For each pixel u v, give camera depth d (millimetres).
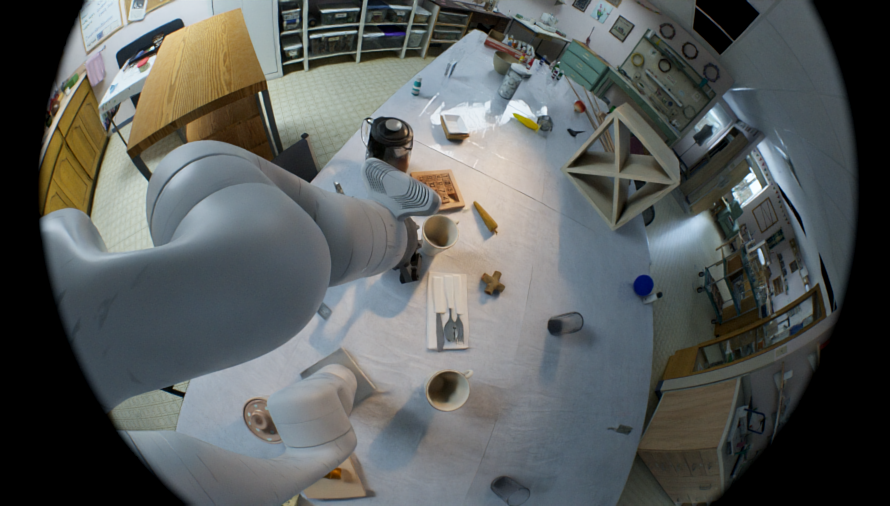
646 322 738
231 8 1054
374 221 174
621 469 321
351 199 166
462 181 854
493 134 1072
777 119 916
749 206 3309
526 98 1415
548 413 469
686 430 537
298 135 1613
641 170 836
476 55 1586
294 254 65
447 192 779
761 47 520
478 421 429
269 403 146
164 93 366
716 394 571
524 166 1013
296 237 68
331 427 155
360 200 186
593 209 1013
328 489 205
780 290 1649
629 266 887
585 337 640
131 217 708
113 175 683
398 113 957
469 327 577
